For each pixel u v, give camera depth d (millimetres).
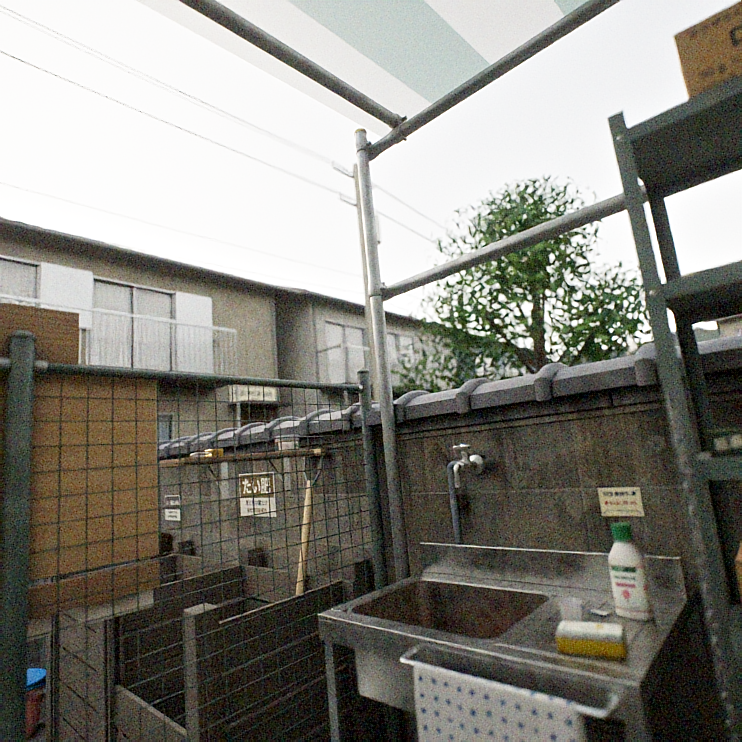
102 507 1104
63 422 1077
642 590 945
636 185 881
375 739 1644
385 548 1766
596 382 1236
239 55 1408
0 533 953
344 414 1837
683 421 804
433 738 876
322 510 2008
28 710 2170
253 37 1294
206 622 1287
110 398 1137
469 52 1508
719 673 709
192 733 1235
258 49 1397
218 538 2547
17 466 957
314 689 1565
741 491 1068
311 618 1611
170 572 2579
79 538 1057
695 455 789
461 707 831
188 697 1260
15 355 994
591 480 1292
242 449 2414
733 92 787
